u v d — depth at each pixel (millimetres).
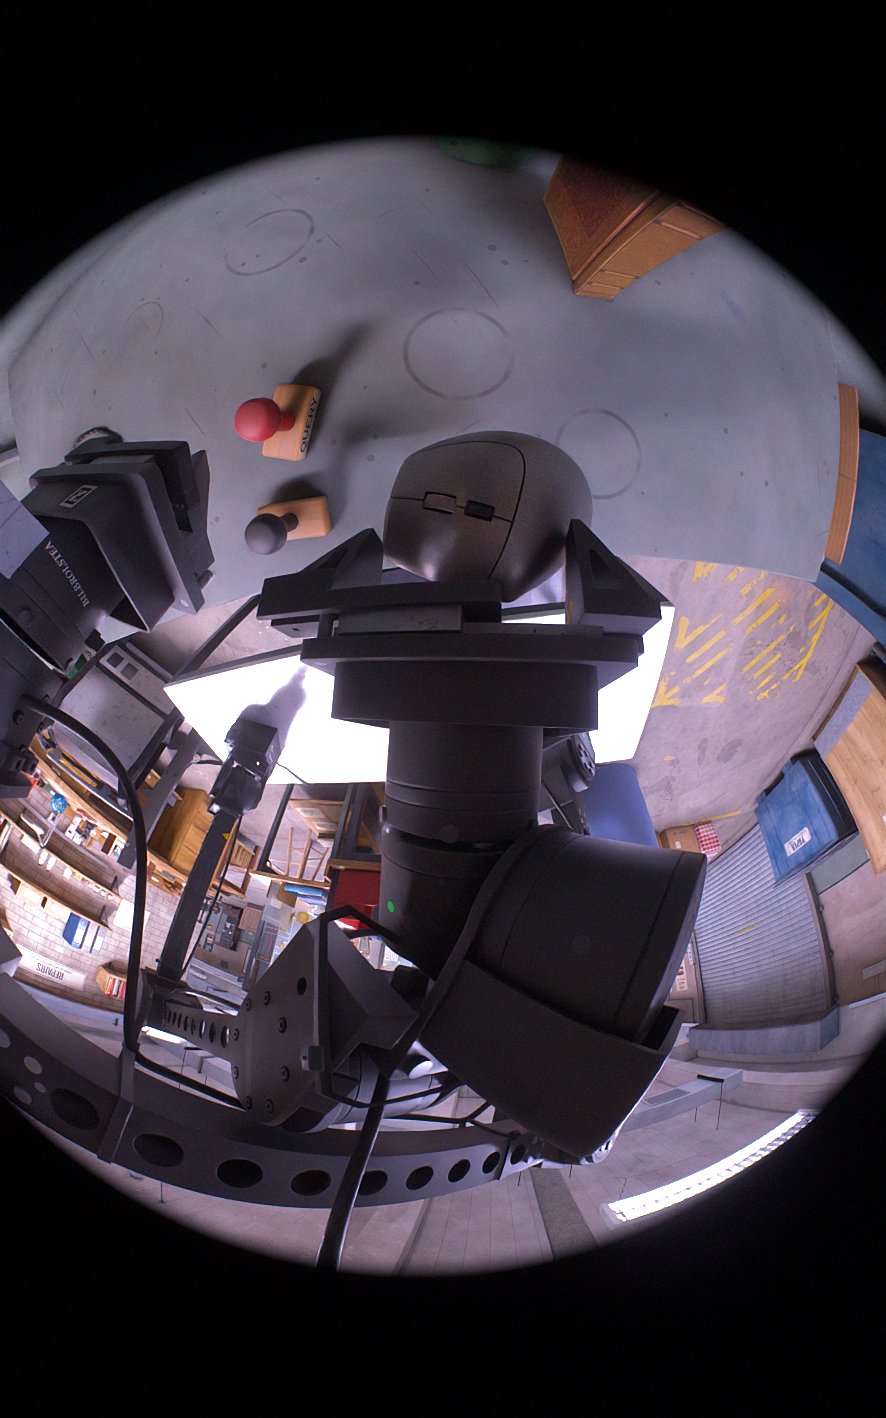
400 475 124
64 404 111
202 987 4831
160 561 92
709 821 2429
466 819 89
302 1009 65
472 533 121
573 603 122
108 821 1667
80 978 1179
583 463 191
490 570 127
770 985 1383
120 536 69
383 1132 66
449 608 94
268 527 185
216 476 214
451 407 176
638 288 68
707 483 171
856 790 922
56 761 962
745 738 1627
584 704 83
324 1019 56
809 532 152
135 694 1363
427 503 121
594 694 83
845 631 882
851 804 953
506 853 77
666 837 2500
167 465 72
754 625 1092
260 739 599
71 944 1181
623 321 97
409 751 99
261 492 227
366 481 222
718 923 2852
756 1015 1322
